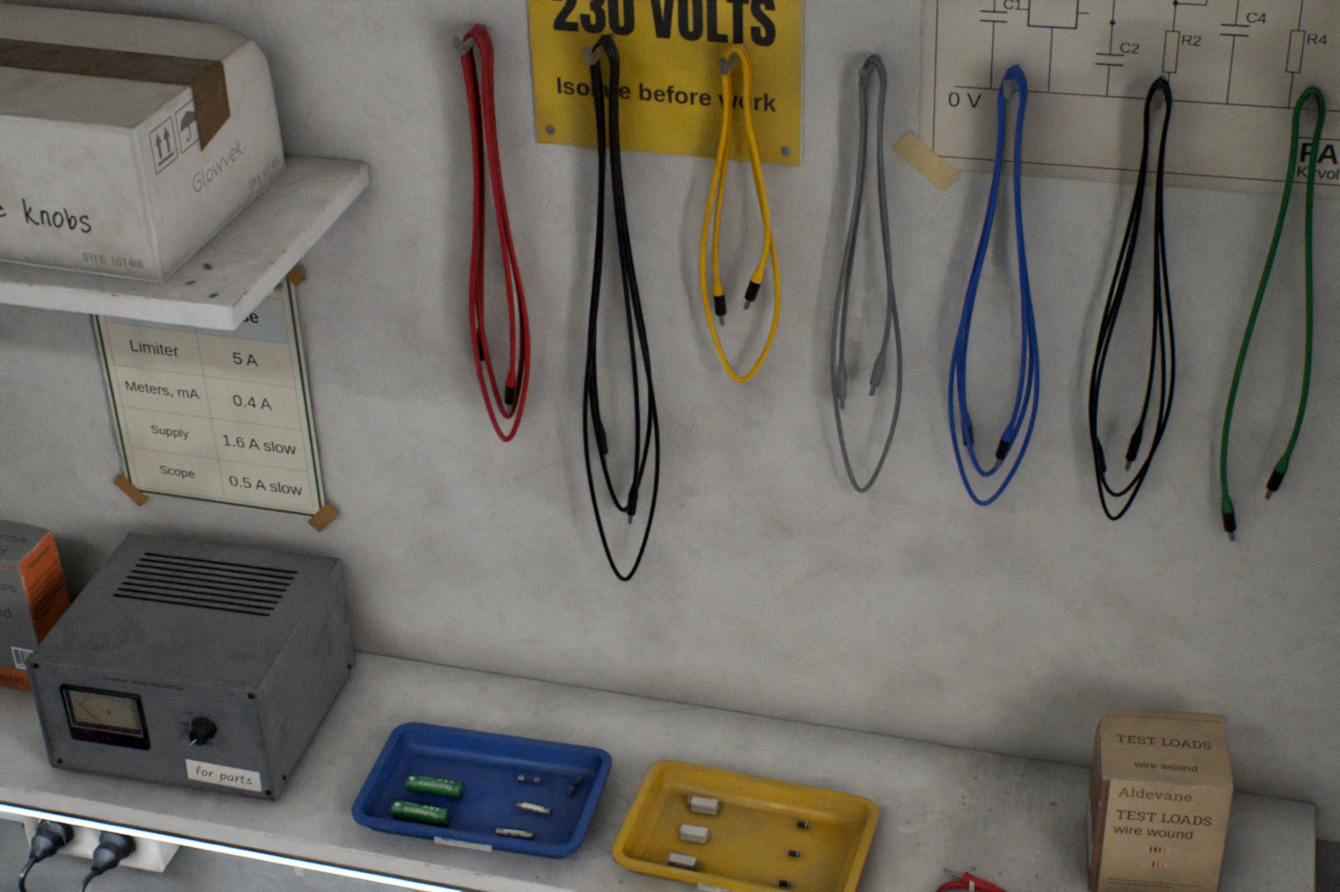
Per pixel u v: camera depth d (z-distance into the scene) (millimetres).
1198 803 1556
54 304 1465
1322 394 1503
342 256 1681
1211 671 1660
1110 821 1579
